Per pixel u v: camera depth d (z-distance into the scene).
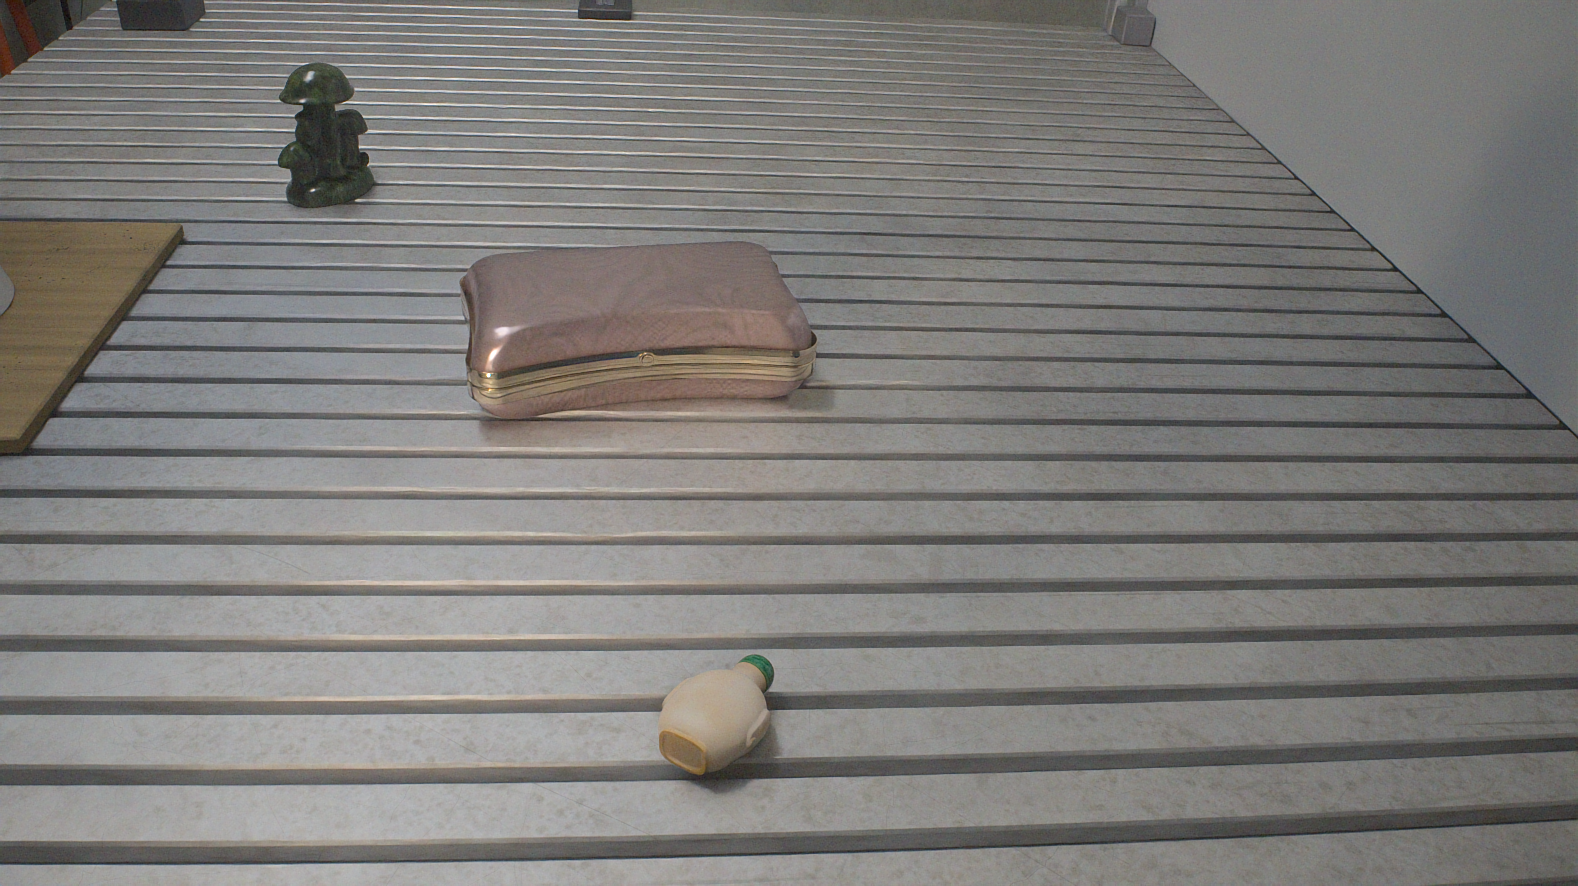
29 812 0.451
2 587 0.556
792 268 0.875
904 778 0.495
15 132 1.006
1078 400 0.749
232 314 0.773
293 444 0.659
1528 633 0.604
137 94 1.096
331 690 0.514
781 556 0.607
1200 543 0.650
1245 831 0.492
